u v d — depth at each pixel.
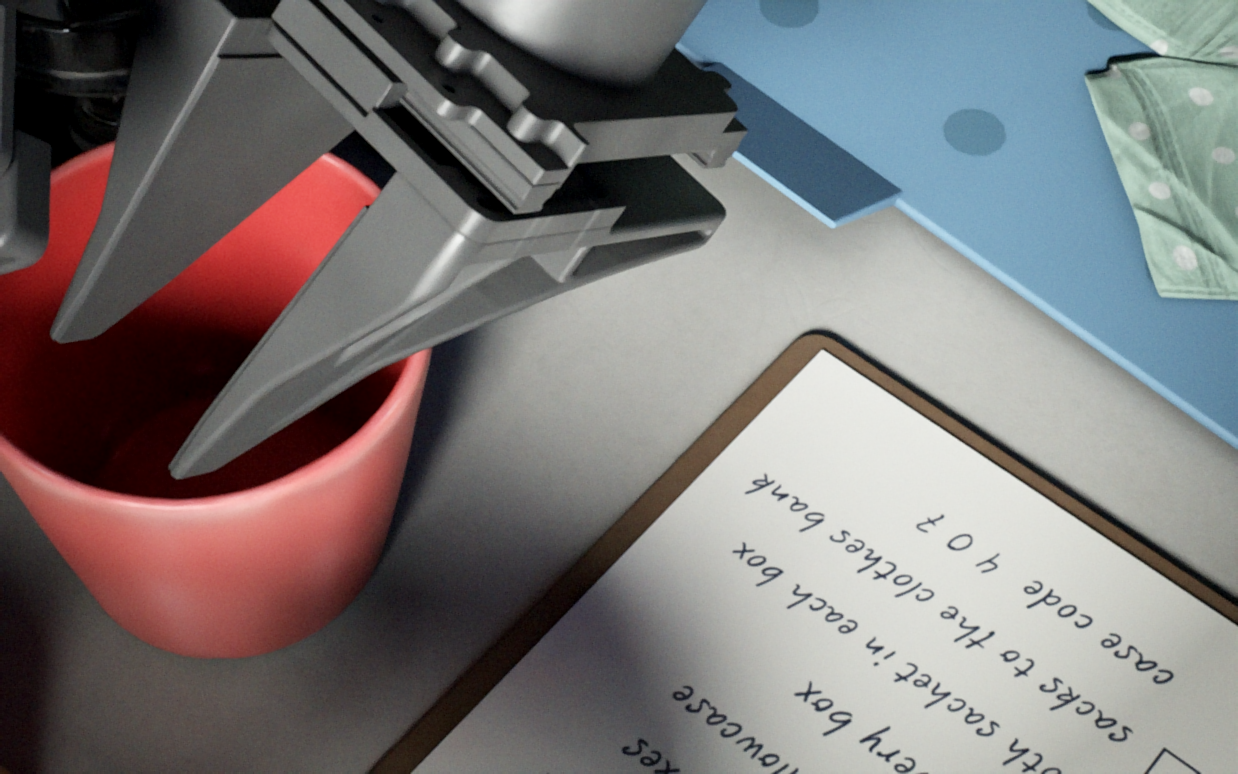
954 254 0.678
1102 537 0.612
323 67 0.443
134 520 0.515
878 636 0.593
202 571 0.537
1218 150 0.691
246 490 0.514
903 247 0.679
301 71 0.444
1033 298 0.660
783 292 0.668
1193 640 0.593
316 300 0.442
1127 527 0.619
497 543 0.614
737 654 0.589
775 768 0.570
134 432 0.626
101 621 0.598
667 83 0.481
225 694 0.586
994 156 0.693
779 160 0.677
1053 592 0.602
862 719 0.578
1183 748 0.574
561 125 0.433
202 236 0.490
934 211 0.679
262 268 0.605
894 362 0.653
